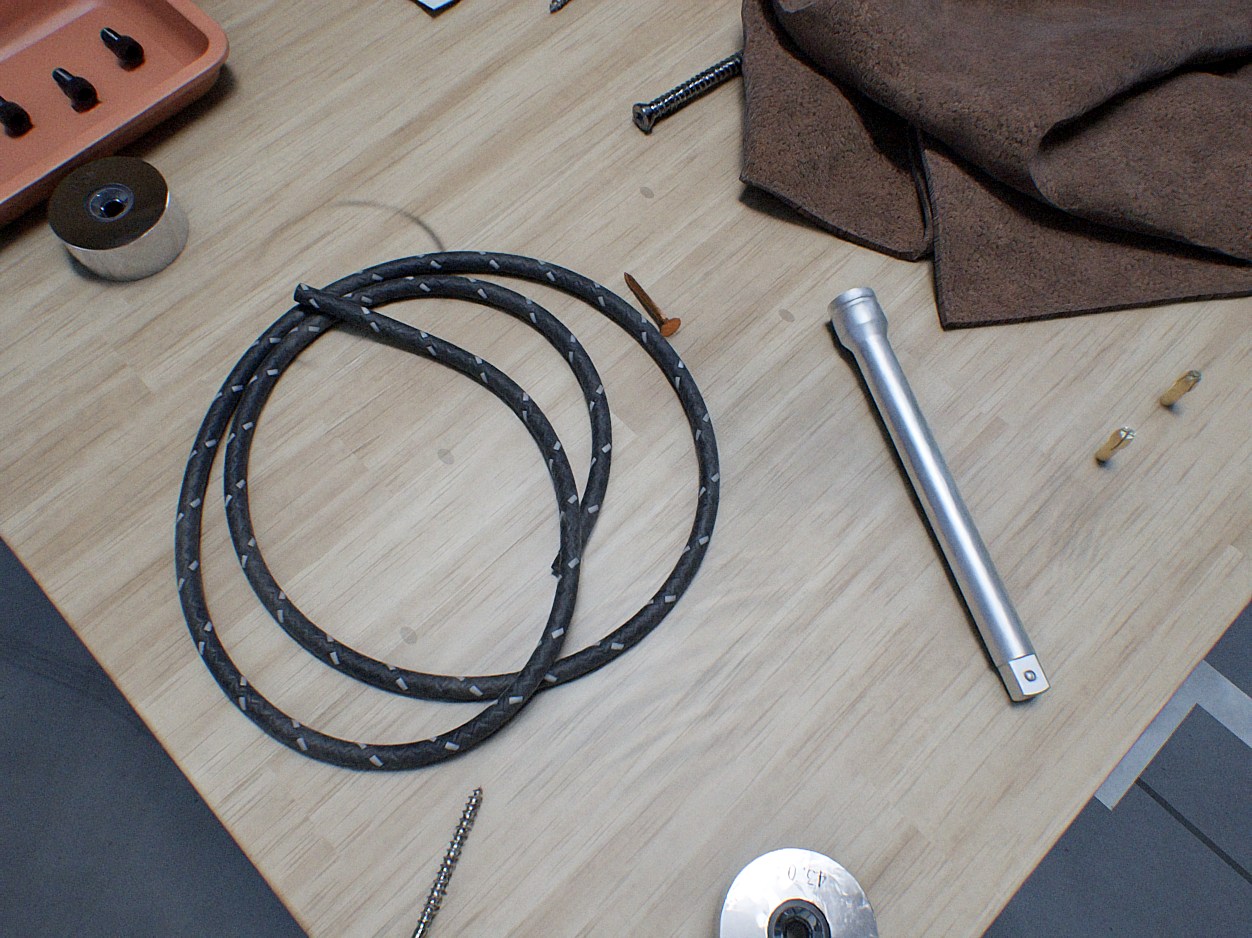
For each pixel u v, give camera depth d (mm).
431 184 408
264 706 315
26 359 373
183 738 318
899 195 403
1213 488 356
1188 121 396
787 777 314
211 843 1145
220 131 418
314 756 316
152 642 330
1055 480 357
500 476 355
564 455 351
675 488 354
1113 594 340
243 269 390
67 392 367
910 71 383
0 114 403
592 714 322
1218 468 359
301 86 428
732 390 370
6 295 384
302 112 422
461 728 310
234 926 1110
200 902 1120
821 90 404
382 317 370
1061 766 317
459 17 445
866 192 402
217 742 317
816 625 334
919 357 377
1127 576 343
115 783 1170
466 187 407
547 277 384
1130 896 1133
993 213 387
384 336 378
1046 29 411
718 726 321
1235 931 1121
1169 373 375
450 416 365
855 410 368
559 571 327
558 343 372
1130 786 1180
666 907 299
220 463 356
